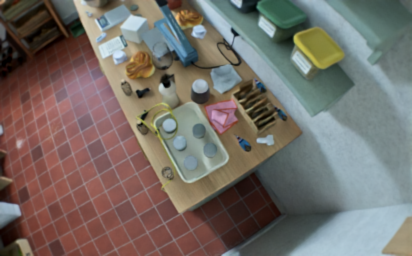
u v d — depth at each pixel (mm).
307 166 1009
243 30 590
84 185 1736
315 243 781
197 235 1605
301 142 963
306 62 487
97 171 1776
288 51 565
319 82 531
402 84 385
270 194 1656
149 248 1572
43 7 1962
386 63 404
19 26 1899
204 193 835
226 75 980
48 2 1786
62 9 2204
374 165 593
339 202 875
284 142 896
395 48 359
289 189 1330
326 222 904
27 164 1796
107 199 1698
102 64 1046
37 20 1879
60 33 2223
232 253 1460
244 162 872
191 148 892
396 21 254
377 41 239
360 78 507
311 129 847
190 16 1079
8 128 1929
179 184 847
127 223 1636
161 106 958
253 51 933
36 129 1916
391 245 343
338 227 761
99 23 1125
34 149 1846
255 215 1646
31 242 1551
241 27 594
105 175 1764
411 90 367
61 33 2221
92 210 1667
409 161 447
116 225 1630
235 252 1462
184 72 1014
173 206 1681
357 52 472
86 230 1610
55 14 1950
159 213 1663
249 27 594
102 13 1187
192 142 900
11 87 2112
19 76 2160
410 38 308
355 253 507
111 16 1134
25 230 1585
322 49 462
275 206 1664
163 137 906
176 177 856
